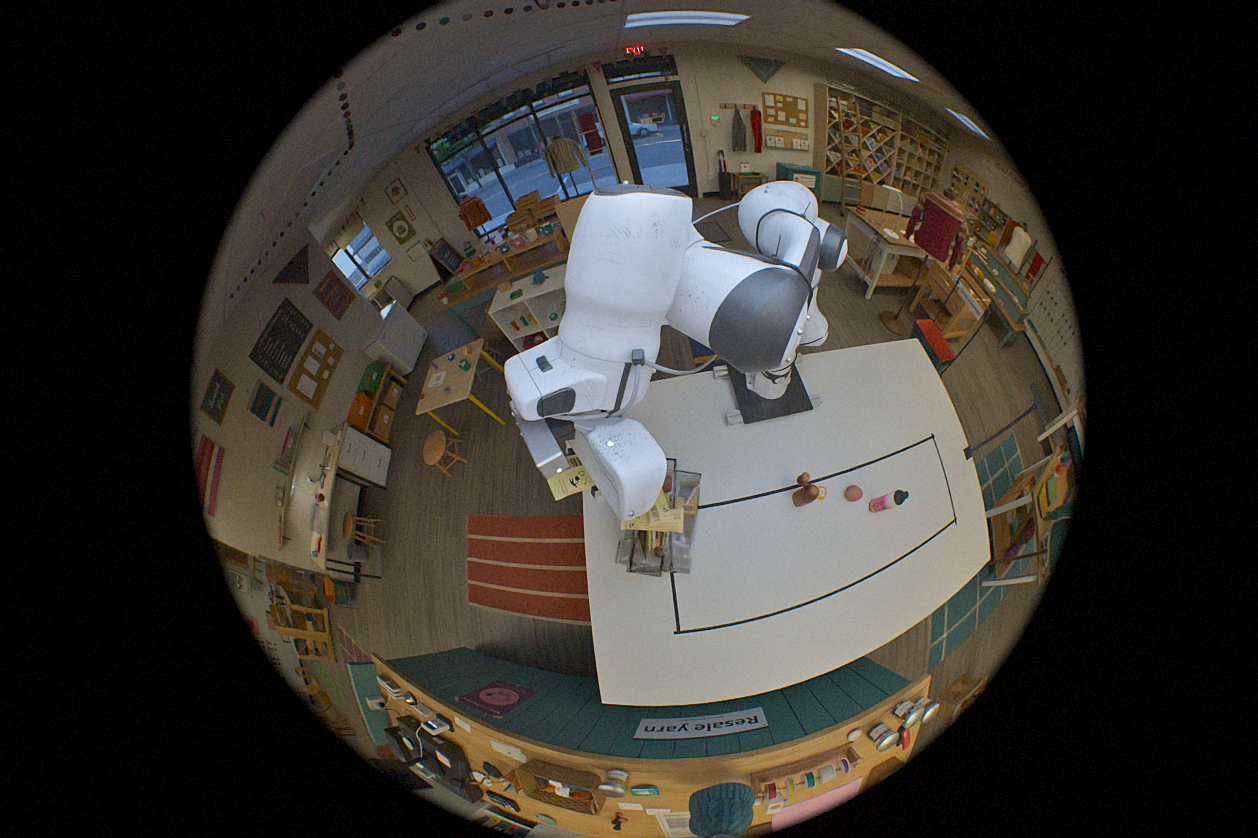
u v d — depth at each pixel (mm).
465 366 1800
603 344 193
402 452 2342
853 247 2480
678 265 176
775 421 970
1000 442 921
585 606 1385
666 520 627
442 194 2795
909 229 1097
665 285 177
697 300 209
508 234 3397
